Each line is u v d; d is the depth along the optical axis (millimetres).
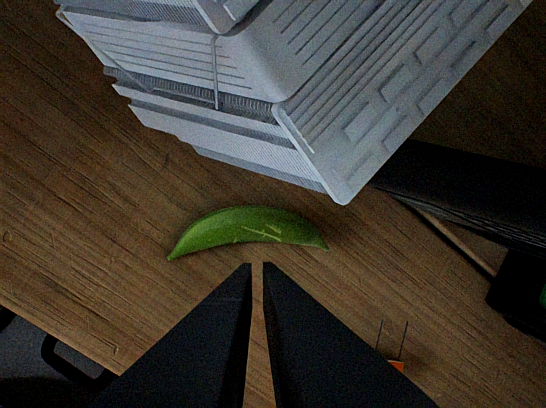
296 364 184
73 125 489
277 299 205
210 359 186
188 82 394
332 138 365
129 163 506
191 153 522
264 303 221
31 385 1332
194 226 521
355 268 584
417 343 616
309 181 385
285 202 554
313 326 195
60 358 898
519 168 491
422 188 529
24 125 478
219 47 352
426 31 375
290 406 190
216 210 534
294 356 186
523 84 623
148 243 519
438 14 377
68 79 485
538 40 623
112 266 511
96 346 514
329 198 568
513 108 622
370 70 366
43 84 479
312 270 570
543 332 627
